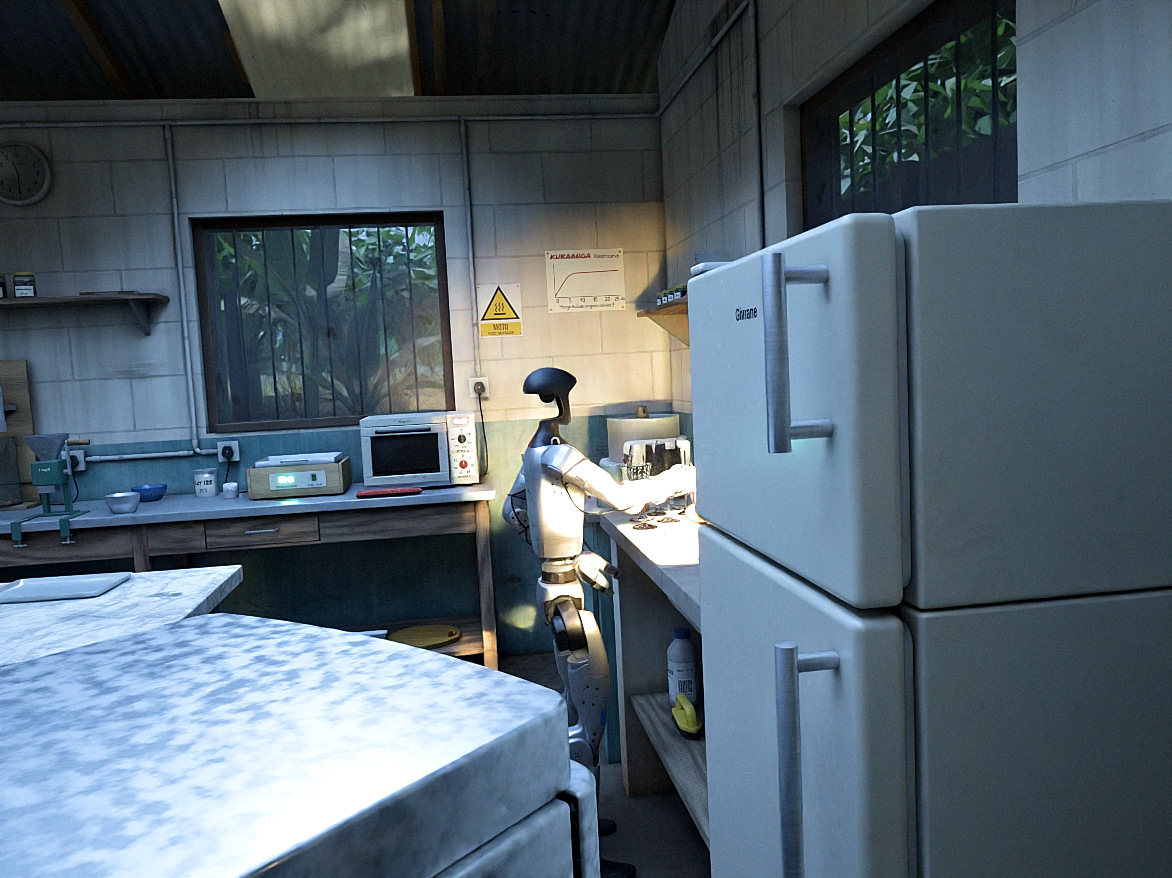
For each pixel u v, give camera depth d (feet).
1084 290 2.681
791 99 8.309
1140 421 2.740
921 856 2.776
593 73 13.698
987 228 2.624
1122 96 4.274
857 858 2.757
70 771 2.667
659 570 6.342
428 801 2.506
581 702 7.262
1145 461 2.753
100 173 12.285
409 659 3.567
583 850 3.009
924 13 6.251
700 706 8.443
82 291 12.370
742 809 3.937
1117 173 4.338
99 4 11.338
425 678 3.332
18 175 12.087
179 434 12.691
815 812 3.075
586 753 7.296
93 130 12.231
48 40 11.914
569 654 7.979
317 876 2.213
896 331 2.619
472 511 11.538
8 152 12.049
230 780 2.551
